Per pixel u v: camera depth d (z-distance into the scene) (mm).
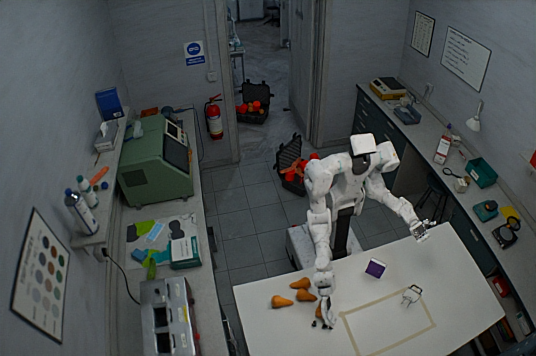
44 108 1095
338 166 1540
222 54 2727
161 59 2610
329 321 1526
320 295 1484
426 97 2946
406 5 2728
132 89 2725
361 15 2746
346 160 1547
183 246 1686
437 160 2312
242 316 1563
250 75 5395
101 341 1187
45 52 1086
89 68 1704
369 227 2947
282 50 6302
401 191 3153
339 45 2948
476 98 2218
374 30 2892
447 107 2648
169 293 1375
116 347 1291
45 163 1076
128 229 1890
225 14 2476
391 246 1856
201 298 1558
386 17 2803
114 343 1287
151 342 1209
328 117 3567
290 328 1507
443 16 2298
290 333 1486
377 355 1355
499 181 2102
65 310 970
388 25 2874
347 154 1564
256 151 3822
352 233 2450
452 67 2407
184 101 2981
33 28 942
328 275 1453
